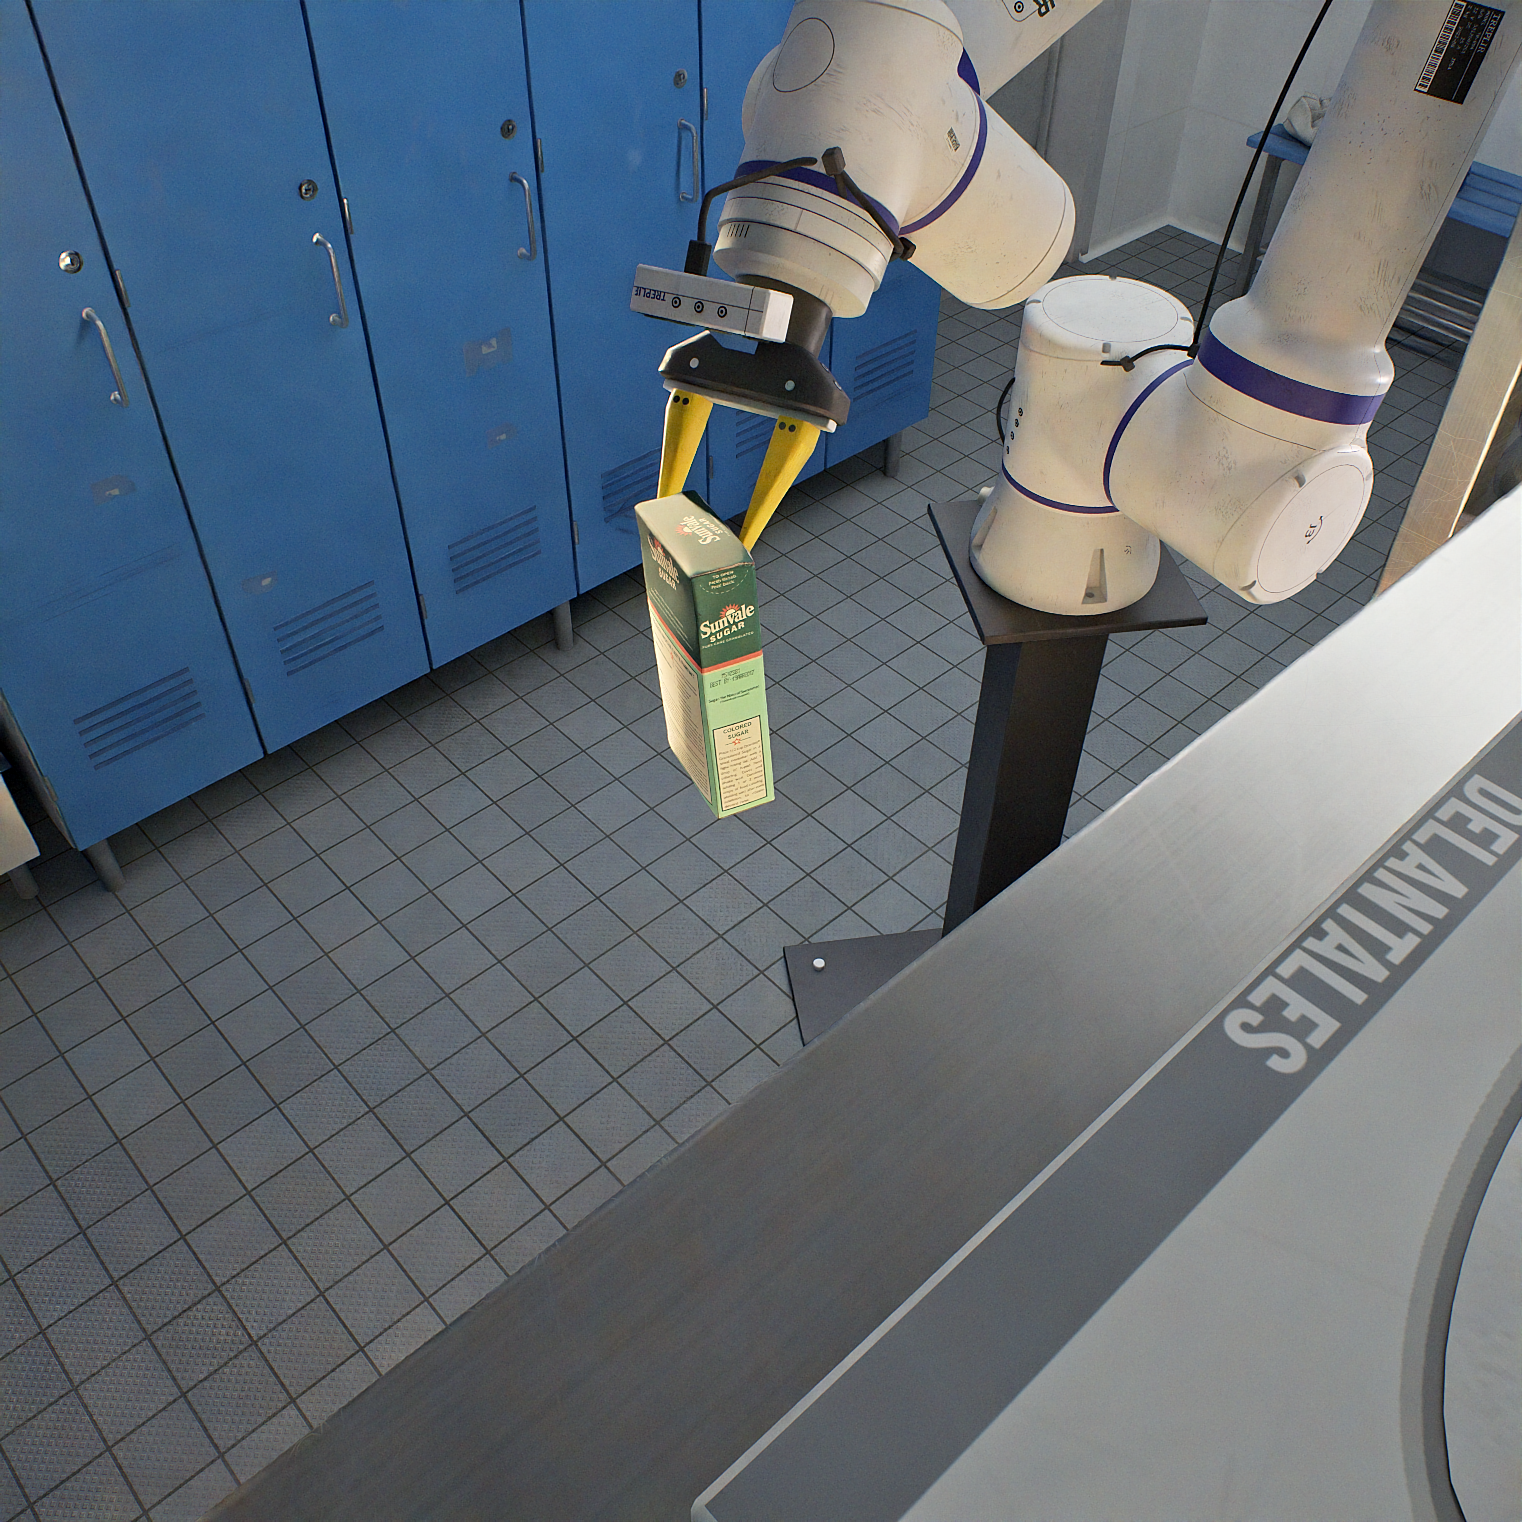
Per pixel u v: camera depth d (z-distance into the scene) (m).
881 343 2.947
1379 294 1.111
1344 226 1.087
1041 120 3.974
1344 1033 0.193
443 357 2.212
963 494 3.275
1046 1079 0.257
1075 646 1.546
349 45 1.847
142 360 1.882
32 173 1.666
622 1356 0.220
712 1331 0.223
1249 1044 0.192
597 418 2.506
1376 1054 0.191
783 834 2.502
